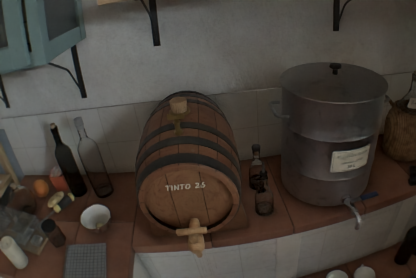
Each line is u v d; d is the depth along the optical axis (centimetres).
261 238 78.7
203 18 90.5
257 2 92.2
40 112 87.8
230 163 67.6
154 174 58.4
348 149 76.7
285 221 82.3
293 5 95.1
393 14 104.3
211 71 97.8
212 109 84.9
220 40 94.5
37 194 80.5
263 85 103.9
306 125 77.9
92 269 58.9
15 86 81.2
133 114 96.5
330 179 80.9
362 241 95.4
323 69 89.7
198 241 59.8
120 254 66.9
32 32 51.4
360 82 79.0
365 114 73.4
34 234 64.7
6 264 49.2
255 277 89.9
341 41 103.9
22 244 56.8
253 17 93.9
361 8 100.6
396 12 104.3
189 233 57.5
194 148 63.5
